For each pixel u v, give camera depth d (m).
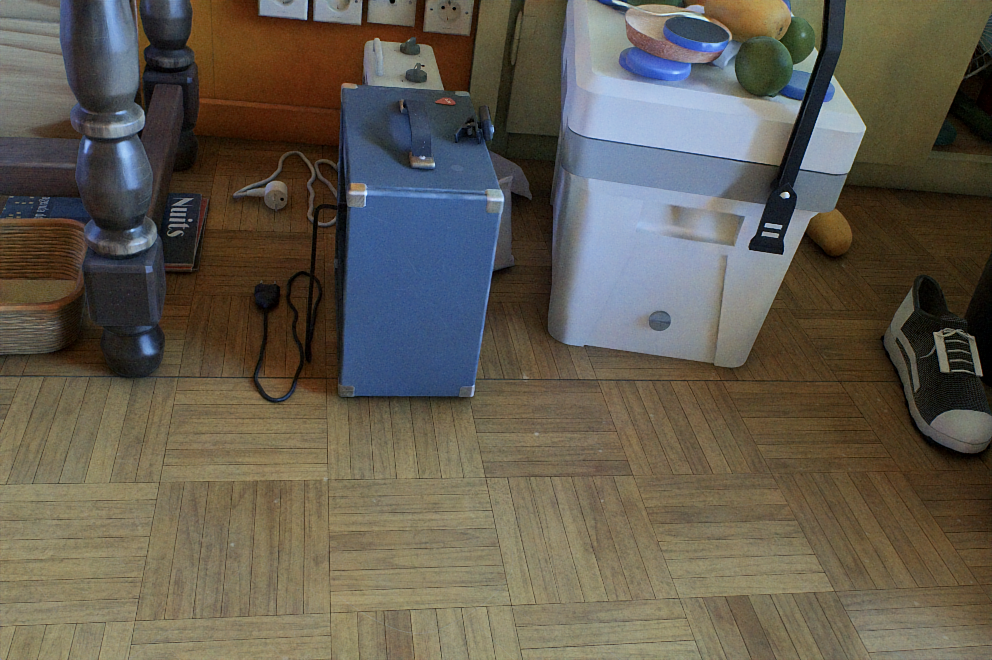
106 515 0.979
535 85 1.694
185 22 1.448
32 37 1.471
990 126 1.980
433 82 1.436
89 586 0.906
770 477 1.163
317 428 1.127
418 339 1.129
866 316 1.503
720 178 1.142
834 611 1.003
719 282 1.255
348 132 1.114
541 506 1.072
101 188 0.988
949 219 1.842
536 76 1.684
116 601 0.897
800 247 1.665
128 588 0.910
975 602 1.040
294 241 1.459
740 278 1.242
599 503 1.088
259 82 1.668
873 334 1.463
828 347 1.416
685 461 1.166
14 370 1.139
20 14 1.469
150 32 1.444
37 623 0.867
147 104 1.500
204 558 0.951
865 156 1.844
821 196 1.147
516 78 1.683
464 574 0.978
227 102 1.678
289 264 1.405
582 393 1.248
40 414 1.084
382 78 1.422
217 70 1.648
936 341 1.293
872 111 1.788
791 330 1.441
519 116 1.727
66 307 1.126
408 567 0.976
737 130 1.105
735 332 1.299
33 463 1.023
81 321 1.232
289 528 0.997
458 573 0.978
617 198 1.179
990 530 1.137
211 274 1.358
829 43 1.018
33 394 1.110
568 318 1.306
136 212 1.023
